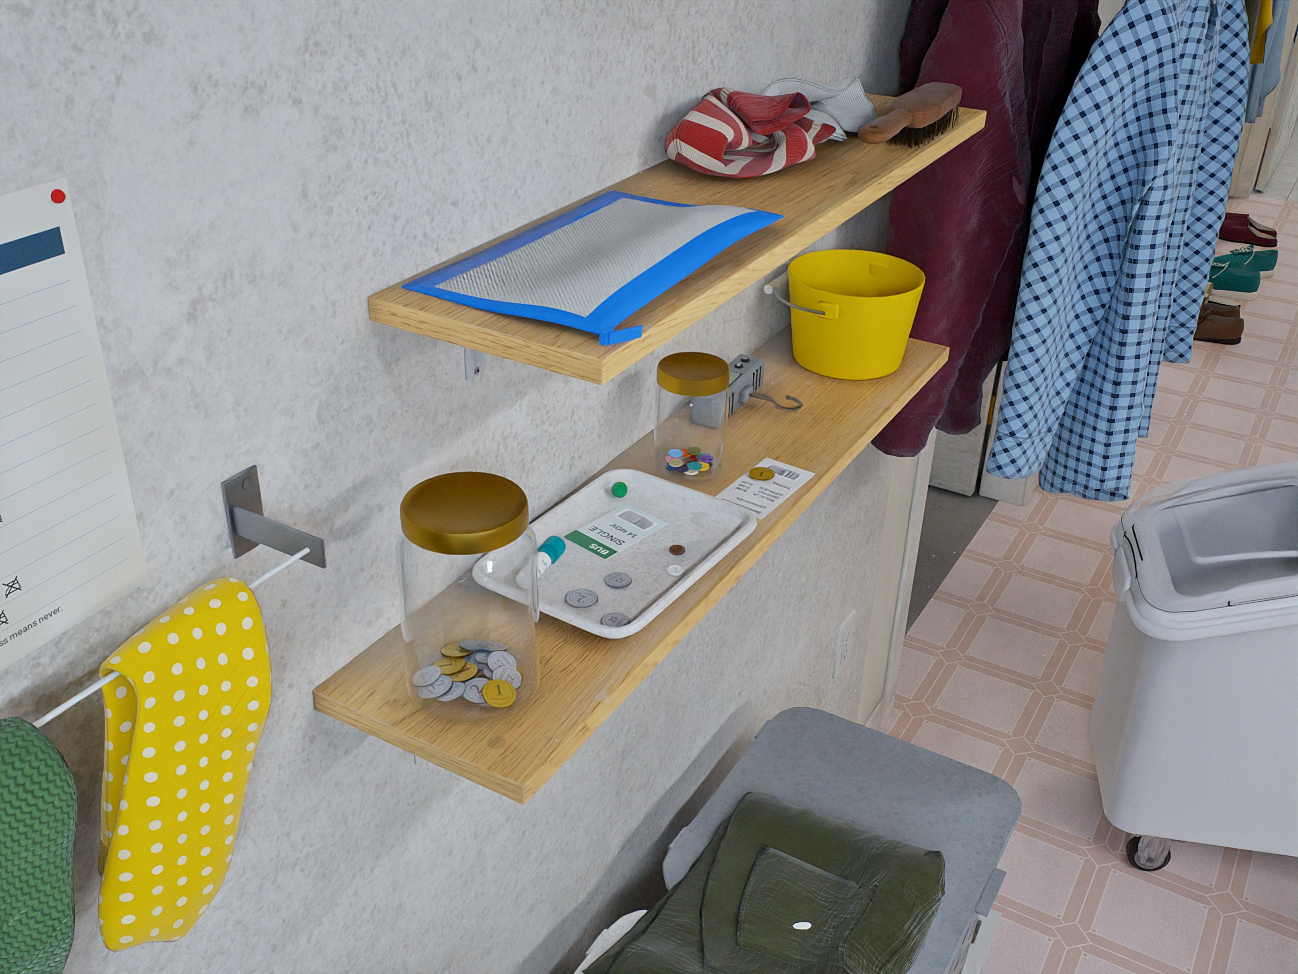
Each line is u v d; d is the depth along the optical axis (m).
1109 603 3.133
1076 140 1.468
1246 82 1.808
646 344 0.875
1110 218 1.558
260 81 0.775
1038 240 1.522
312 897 1.062
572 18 1.040
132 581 0.794
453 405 1.044
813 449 1.344
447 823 1.226
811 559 2.000
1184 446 3.867
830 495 1.995
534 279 0.947
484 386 1.075
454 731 0.945
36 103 0.651
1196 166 1.773
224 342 0.808
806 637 2.093
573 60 1.057
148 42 0.699
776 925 1.443
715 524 1.203
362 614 1.014
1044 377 1.609
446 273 0.951
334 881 1.084
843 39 1.541
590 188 1.135
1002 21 1.488
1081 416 1.683
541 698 0.981
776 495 1.258
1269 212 5.933
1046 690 2.832
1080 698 2.811
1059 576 3.231
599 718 0.978
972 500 3.557
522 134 1.024
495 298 0.902
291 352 0.863
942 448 3.528
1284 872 2.382
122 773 0.745
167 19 0.705
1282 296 4.990
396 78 0.878
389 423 0.977
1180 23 1.523
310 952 1.082
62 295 0.695
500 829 1.326
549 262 0.971
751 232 1.014
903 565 2.522
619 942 1.442
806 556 1.974
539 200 1.071
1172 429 3.964
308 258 0.852
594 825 1.539
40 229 0.672
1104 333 1.621
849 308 1.438
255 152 0.787
